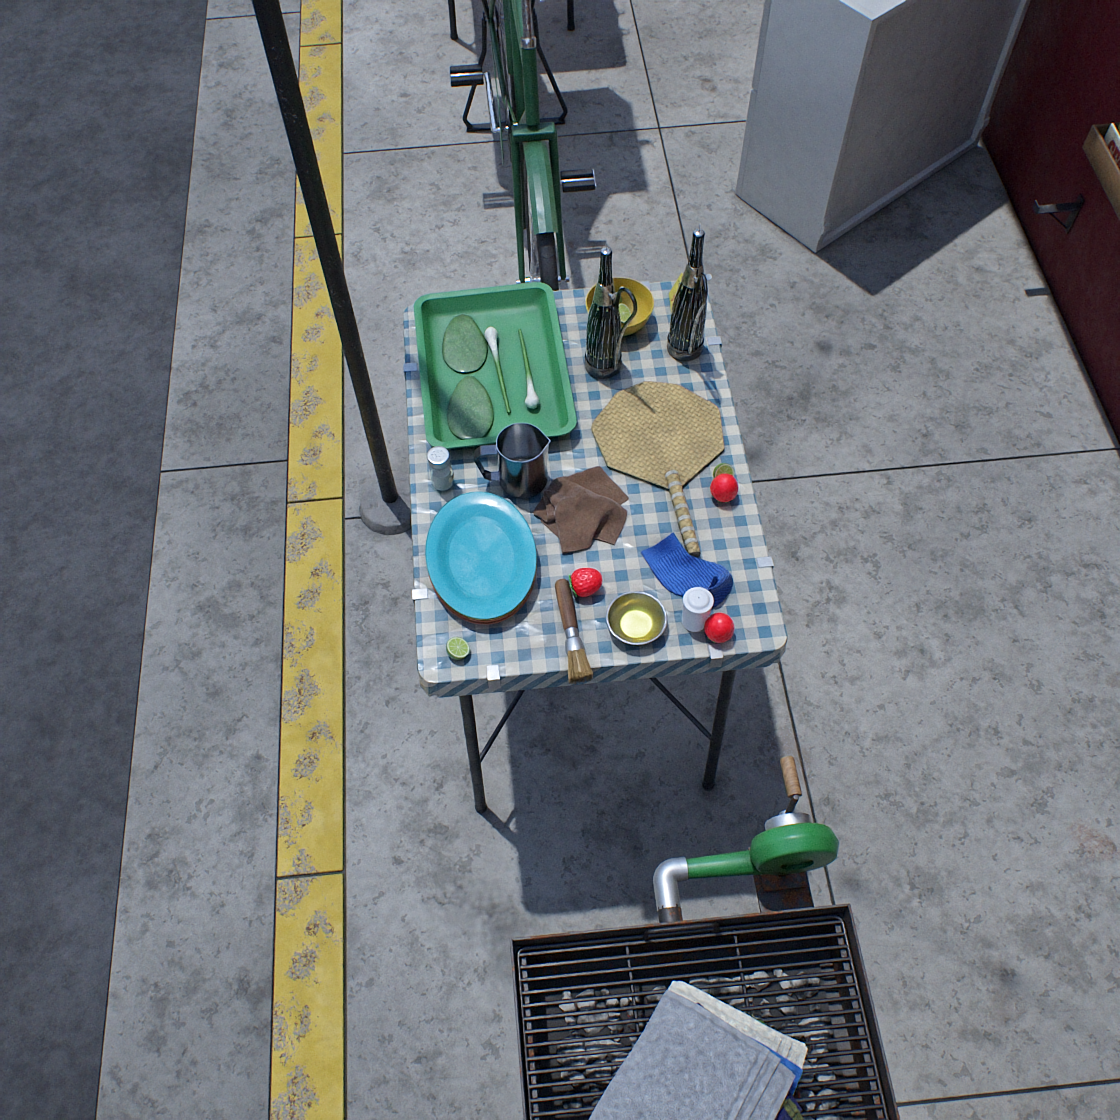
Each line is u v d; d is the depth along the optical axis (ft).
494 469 6.770
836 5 9.249
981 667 8.841
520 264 9.470
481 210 11.621
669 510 6.592
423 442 6.886
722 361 7.170
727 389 7.051
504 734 8.632
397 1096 7.345
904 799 8.304
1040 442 9.953
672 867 5.603
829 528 9.535
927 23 9.757
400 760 8.541
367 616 9.188
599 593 6.314
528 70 8.498
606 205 11.622
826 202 10.664
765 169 11.076
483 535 6.438
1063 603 9.119
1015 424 10.061
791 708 8.698
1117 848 8.085
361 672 8.928
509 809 8.326
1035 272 11.012
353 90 12.666
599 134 12.195
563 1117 5.179
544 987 5.474
